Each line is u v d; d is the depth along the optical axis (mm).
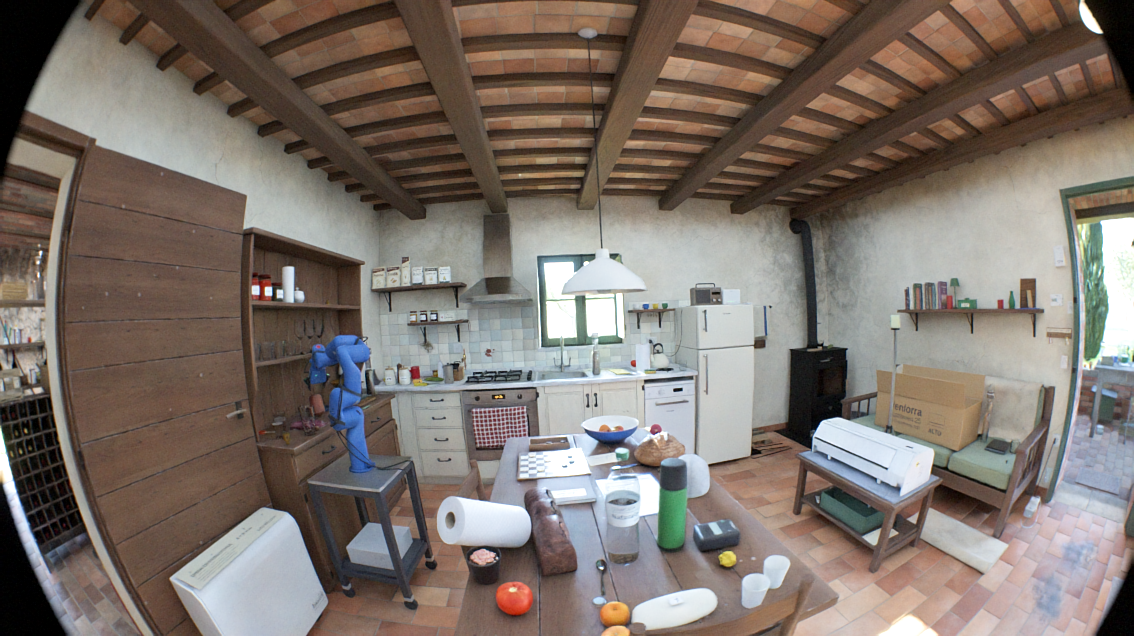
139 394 586
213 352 999
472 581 756
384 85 1384
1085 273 2008
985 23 418
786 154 2262
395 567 1325
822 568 1418
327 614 1151
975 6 378
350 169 1936
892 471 1321
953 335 2036
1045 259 1020
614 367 3480
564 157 2577
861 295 3225
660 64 1244
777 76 1349
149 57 380
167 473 651
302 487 1292
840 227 3440
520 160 2568
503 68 1435
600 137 1972
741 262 3664
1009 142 952
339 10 803
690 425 3033
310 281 2072
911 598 921
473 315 3396
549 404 2906
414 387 2763
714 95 1609
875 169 2330
